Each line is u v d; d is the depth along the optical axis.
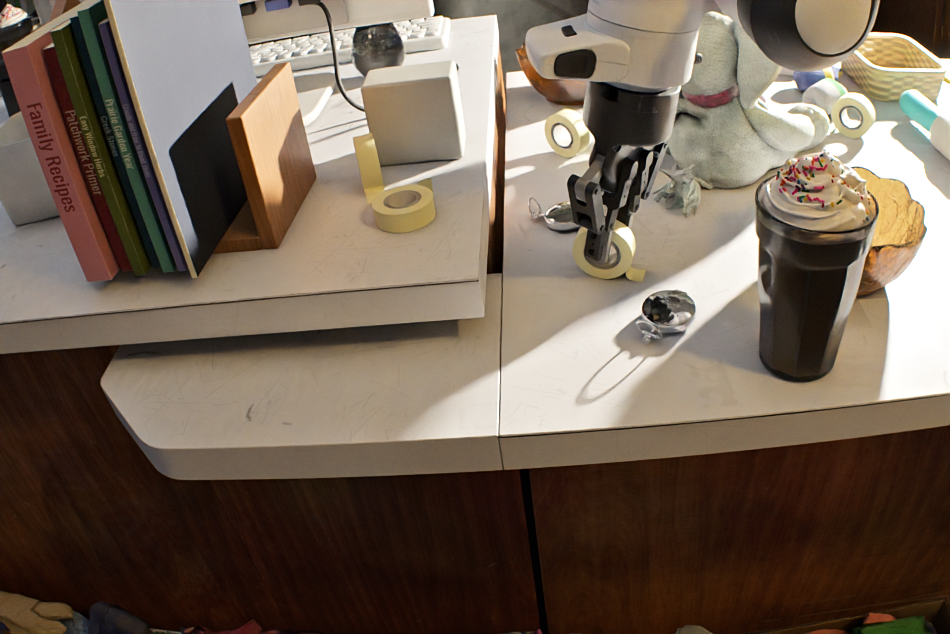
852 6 0.461
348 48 1.130
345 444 0.601
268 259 0.697
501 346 0.673
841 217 0.498
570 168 0.920
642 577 1.068
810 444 0.902
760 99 0.840
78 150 0.612
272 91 0.697
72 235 0.651
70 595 1.191
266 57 1.141
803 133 0.804
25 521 1.066
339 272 0.664
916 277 0.679
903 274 0.685
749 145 0.802
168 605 1.175
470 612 1.131
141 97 0.564
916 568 1.074
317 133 0.921
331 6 0.908
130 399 0.671
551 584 1.080
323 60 1.132
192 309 0.659
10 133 0.862
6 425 0.933
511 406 0.613
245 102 0.659
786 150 0.814
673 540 1.015
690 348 0.642
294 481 0.962
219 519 1.019
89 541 1.080
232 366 0.693
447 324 0.706
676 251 0.757
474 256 0.659
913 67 1.067
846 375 0.591
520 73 1.202
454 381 0.644
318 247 0.702
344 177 0.811
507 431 0.592
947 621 1.069
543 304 0.713
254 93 0.675
